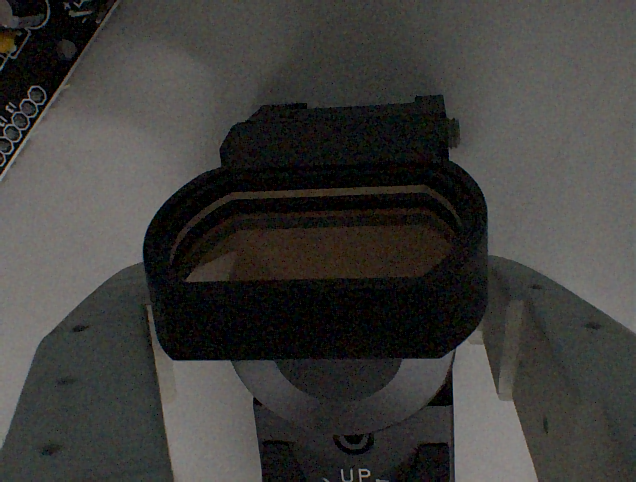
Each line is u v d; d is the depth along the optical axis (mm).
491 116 113
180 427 141
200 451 143
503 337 83
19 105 109
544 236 119
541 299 80
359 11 109
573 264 120
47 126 122
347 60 112
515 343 83
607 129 111
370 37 111
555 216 117
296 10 111
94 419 61
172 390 87
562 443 67
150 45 115
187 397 139
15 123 109
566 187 115
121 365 69
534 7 106
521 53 109
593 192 115
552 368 70
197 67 116
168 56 116
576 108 111
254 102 117
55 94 108
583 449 65
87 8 99
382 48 111
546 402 72
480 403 131
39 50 106
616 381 65
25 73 107
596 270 119
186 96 118
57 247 130
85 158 124
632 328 122
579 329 74
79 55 105
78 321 78
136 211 126
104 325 77
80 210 127
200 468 144
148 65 116
